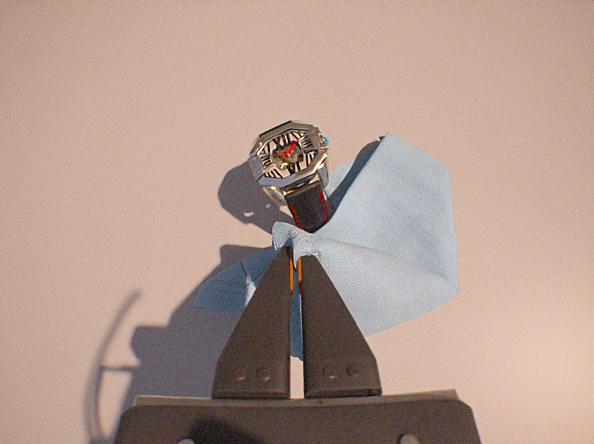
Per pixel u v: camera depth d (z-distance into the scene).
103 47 0.396
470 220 0.278
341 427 0.094
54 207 0.339
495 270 0.264
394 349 0.259
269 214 0.303
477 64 0.318
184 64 0.366
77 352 0.292
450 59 0.323
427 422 0.095
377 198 0.275
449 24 0.336
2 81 0.409
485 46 0.323
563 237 0.262
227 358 0.116
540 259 0.261
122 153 0.344
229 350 0.119
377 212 0.275
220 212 0.310
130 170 0.337
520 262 0.262
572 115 0.290
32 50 0.417
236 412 0.098
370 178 0.275
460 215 0.280
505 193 0.280
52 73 0.398
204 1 0.392
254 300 0.141
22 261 0.327
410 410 0.098
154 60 0.375
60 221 0.333
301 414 0.098
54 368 0.290
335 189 0.298
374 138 0.310
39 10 0.440
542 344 0.243
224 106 0.342
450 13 0.340
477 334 0.253
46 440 0.273
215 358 0.275
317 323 0.130
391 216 0.274
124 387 0.277
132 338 0.289
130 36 0.394
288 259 0.166
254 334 0.126
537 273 0.258
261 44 0.359
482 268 0.266
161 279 0.300
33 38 0.424
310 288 0.147
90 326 0.297
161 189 0.325
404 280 0.218
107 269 0.310
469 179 0.287
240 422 0.096
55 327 0.301
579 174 0.275
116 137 0.352
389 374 0.254
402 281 0.216
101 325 0.296
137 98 0.363
